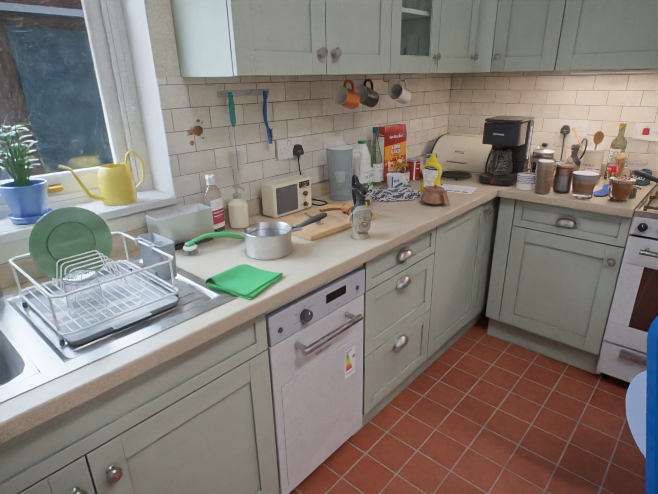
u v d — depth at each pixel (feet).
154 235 4.171
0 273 4.032
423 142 9.187
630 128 7.584
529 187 7.125
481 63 7.942
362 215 4.984
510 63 7.613
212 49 4.448
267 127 5.899
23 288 4.059
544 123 8.460
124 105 5.056
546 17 7.091
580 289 7.004
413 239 5.789
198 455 3.848
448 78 9.337
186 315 3.530
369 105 6.639
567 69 7.075
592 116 7.904
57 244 3.790
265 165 6.148
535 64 7.361
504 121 7.098
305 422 4.889
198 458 3.856
